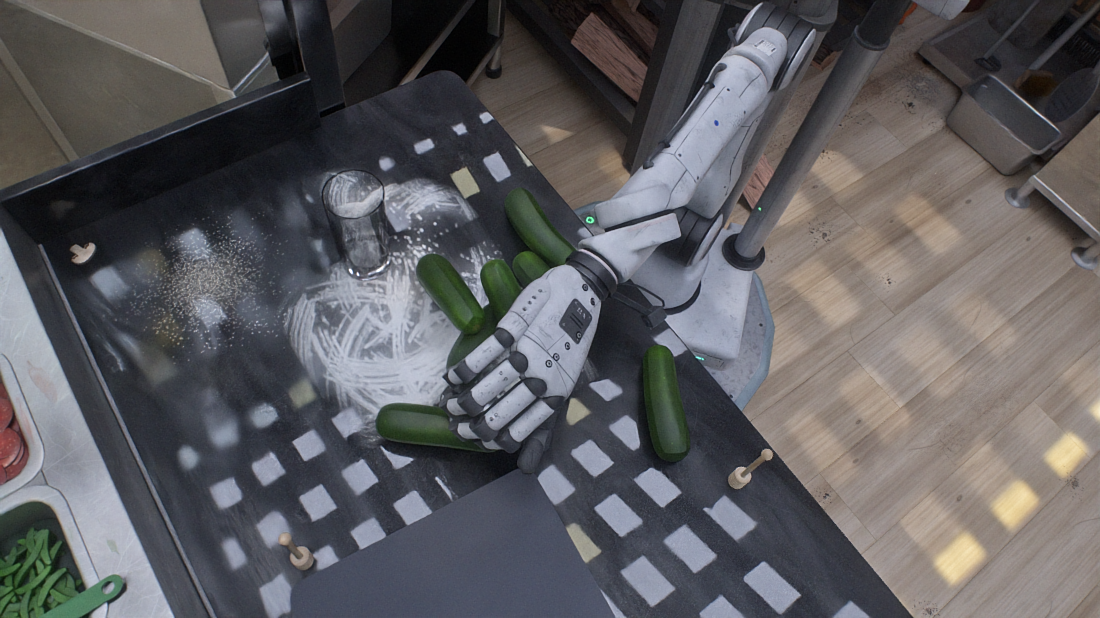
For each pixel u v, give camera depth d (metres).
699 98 0.908
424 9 1.833
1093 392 2.033
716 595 0.824
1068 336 2.116
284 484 0.834
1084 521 1.844
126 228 0.972
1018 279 2.198
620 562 0.831
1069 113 2.394
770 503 0.882
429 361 0.925
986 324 2.106
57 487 0.682
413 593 0.789
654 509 0.864
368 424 0.878
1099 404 2.016
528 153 2.234
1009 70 2.602
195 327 0.914
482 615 0.785
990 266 2.211
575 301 0.793
